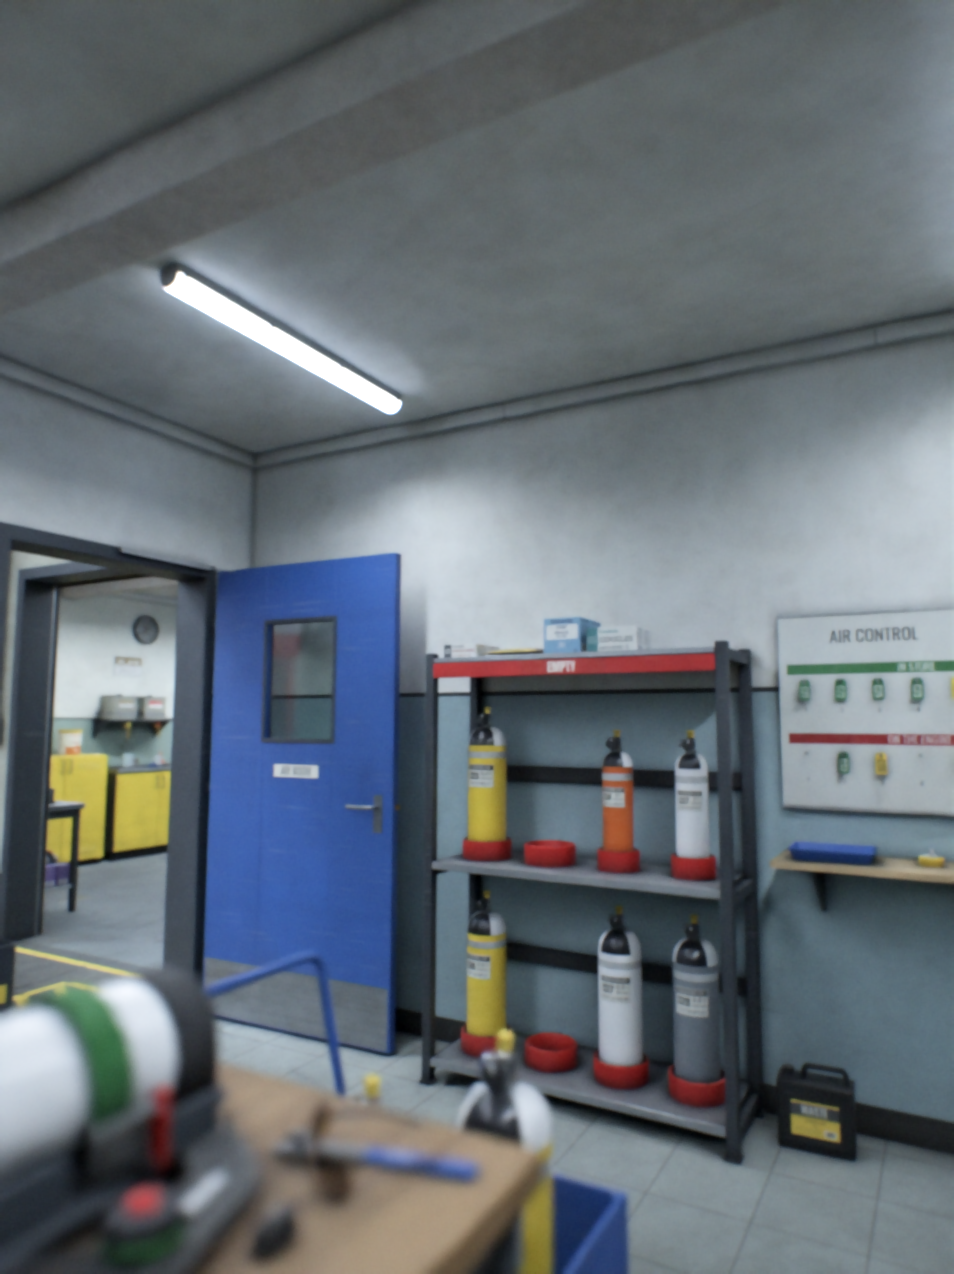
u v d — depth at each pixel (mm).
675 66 1800
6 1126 773
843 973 2879
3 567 3255
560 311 2874
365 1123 1045
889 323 2948
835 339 3032
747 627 3140
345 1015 3550
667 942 3183
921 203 2271
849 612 2947
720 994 3071
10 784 5282
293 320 2945
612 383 3448
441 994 3642
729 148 2056
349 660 3707
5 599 3256
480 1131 1312
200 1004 992
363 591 3705
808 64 1793
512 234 2422
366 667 3661
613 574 3422
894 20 1680
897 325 2934
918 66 1798
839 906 2903
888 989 2808
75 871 6075
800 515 3082
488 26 1550
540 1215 1305
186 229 2131
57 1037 853
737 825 3094
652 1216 2338
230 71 1818
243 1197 846
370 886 3551
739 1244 2214
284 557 4318
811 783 2962
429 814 3283
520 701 3578
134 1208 738
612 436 3478
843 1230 2276
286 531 4327
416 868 3760
